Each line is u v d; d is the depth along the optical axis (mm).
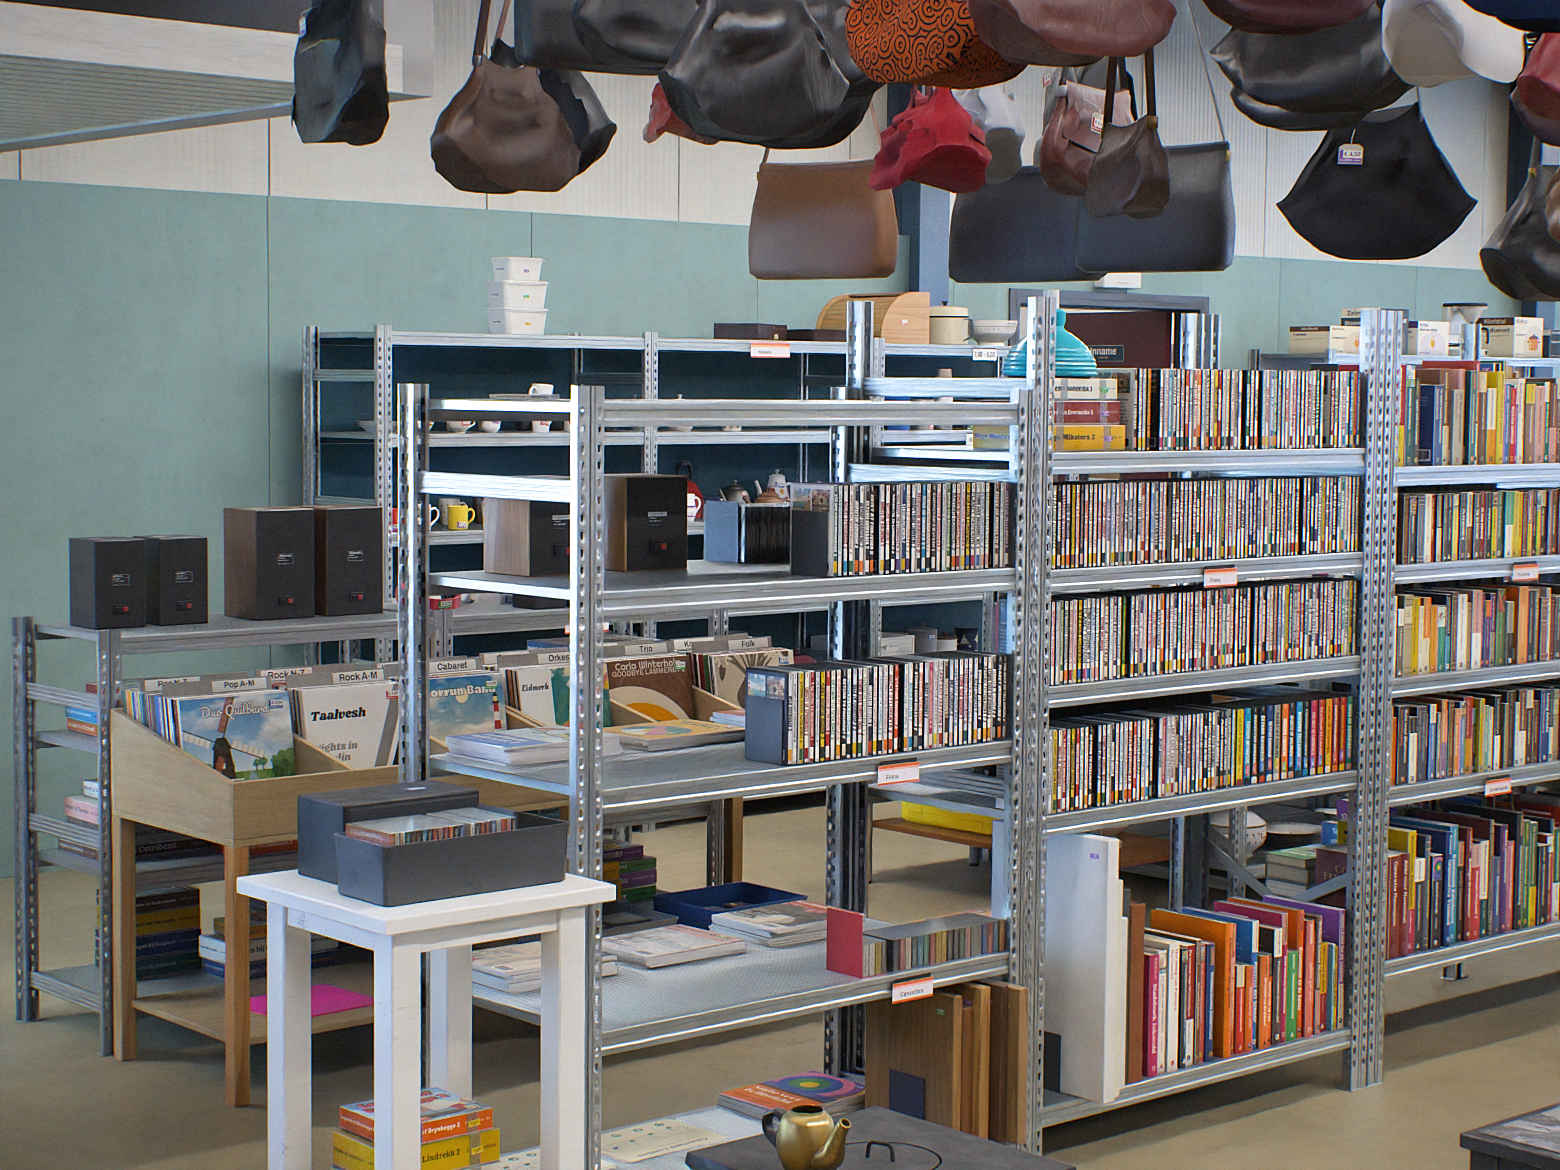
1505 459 7032
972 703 5736
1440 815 7221
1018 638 5842
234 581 7489
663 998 5369
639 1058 6967
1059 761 5932
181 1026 7271
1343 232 4856
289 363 10034
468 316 10564
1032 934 5877
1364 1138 6295
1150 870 9311
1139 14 3915
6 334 9276
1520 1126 4174
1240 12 3993
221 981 7244
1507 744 7130
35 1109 6440
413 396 5378
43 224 9341
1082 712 6663
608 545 5574
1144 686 6093
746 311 11533
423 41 6276
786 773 5363
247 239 9882
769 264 5825
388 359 10101
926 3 4137
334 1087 6658
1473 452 6930
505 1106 6497
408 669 5434
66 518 9469
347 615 7611
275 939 4863
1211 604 6254
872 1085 5950
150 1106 6473
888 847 10166
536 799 7013
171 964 7317
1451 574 6876
